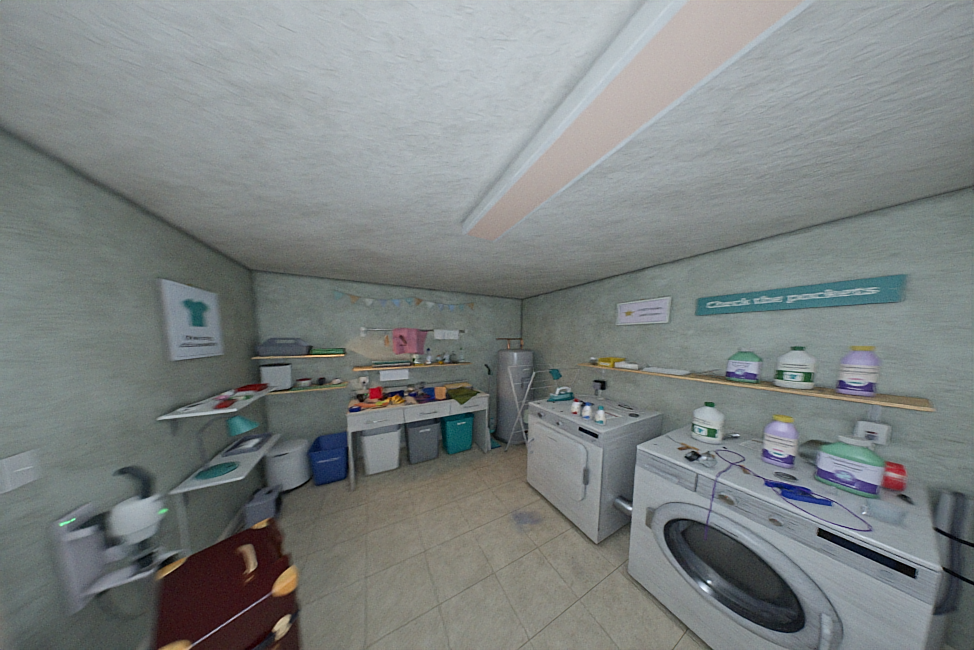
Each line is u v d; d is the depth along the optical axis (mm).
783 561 712
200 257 1293
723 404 1410
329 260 1614
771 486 792
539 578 1180
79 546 698
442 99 520
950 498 834
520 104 531
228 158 695
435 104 532
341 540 1396
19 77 479
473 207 951
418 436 2226
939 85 488
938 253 864
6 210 596
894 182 791
